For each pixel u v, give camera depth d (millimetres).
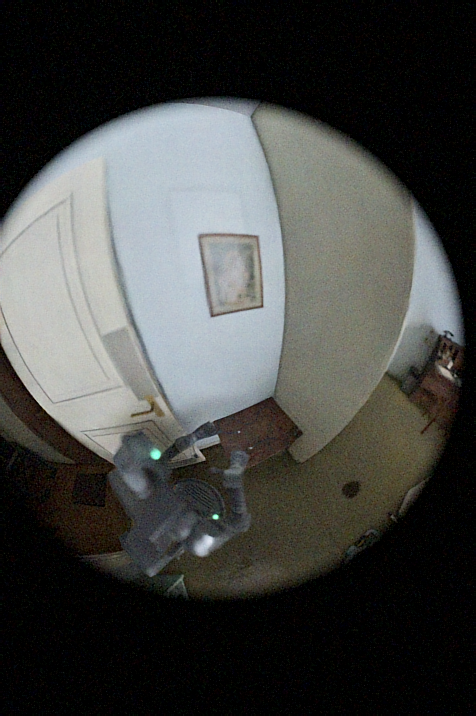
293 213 372
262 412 940
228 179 311
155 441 660
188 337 617
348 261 273
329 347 484
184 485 671
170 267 457
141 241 369
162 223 360
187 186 298
